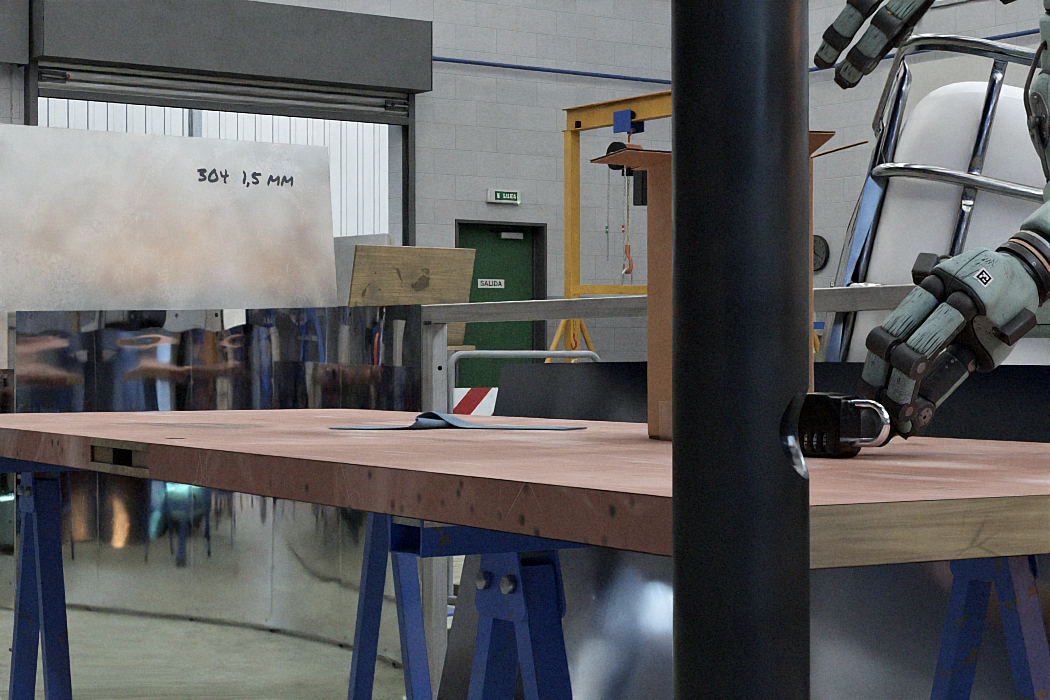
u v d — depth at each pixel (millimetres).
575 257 13959
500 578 1525
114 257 6393
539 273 16537
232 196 6662
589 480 1316
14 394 5012
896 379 1629
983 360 1677
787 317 418
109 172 6419
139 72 14340
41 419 2692
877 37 1869
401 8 15704
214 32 14398
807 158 425
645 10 17109
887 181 3521
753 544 415
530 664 1495
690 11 421
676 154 425
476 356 7712
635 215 17038
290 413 2976
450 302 7292
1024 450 1744
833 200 16324
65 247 6302
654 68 17163
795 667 419
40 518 2586
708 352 417
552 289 16533
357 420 2627
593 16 16789
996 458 1603
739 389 415
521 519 1308
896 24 1858
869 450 1746
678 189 424
